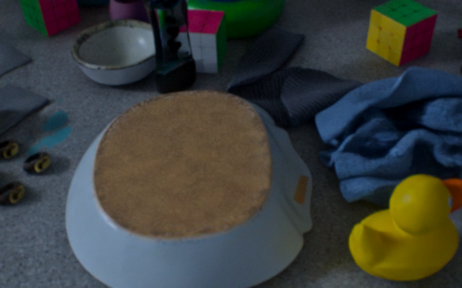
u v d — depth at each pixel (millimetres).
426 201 404
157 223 447
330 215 506
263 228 448
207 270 435
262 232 446
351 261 467
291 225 466
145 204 464
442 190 409
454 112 516
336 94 610
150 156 508
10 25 792
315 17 779
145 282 439
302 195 517
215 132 527
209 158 500
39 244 492
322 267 464
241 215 447
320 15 783
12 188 544
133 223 449
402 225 419
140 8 723
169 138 525
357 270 460
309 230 488
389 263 426
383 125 532
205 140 519
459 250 472
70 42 751
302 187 524
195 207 457
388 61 690
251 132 523
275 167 493
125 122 548
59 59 720
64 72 697
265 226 449
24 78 690
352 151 542
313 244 482
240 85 654
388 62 689
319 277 456
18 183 534
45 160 558
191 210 455
